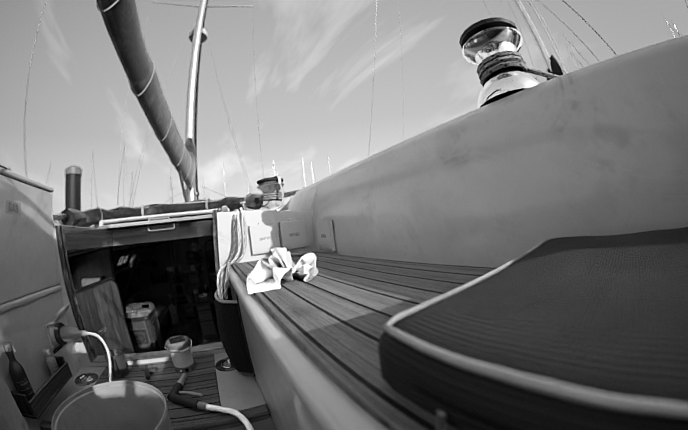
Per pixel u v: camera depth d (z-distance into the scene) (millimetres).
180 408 505
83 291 846
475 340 104
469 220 458
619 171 204
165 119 2119
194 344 3780
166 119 2147
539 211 329
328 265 692
